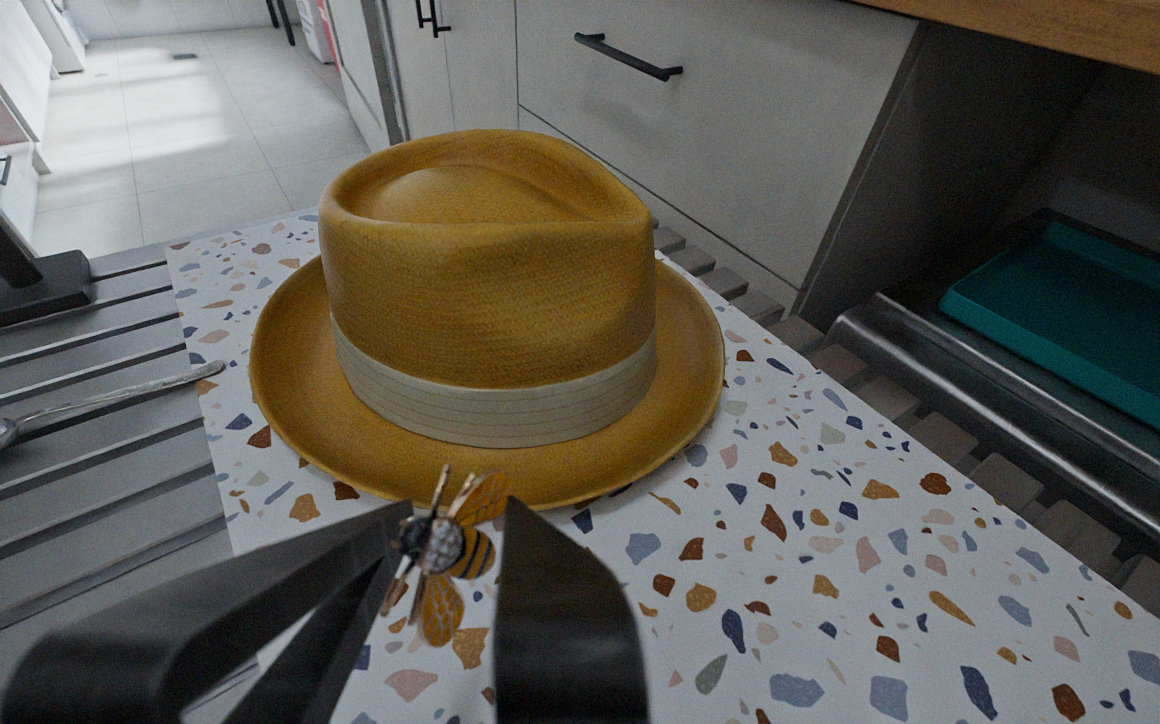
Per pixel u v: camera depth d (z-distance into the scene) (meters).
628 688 0.063
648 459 0.264
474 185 0.261
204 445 0.276
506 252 0.223
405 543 0.113
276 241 0.411
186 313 0.346
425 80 1.310
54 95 2.459
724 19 0.539
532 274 0.232
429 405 0.262
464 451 0.274
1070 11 0.317
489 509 0.134
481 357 0.241
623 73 0.696
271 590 0.083
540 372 0.250
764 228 0.593
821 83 0.479
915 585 0.238
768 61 0.515
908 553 0.249
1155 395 0.452
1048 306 0.538
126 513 0.247
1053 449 0.414
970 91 0.509
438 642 0.126
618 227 0.237
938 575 0.242
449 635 0.128
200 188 1.899
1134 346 0.498
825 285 0.609
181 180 1.935
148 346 0.326
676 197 0.696
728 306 0.379
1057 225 0.618
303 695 0.096
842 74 0.461
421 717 0.194
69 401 0.293
